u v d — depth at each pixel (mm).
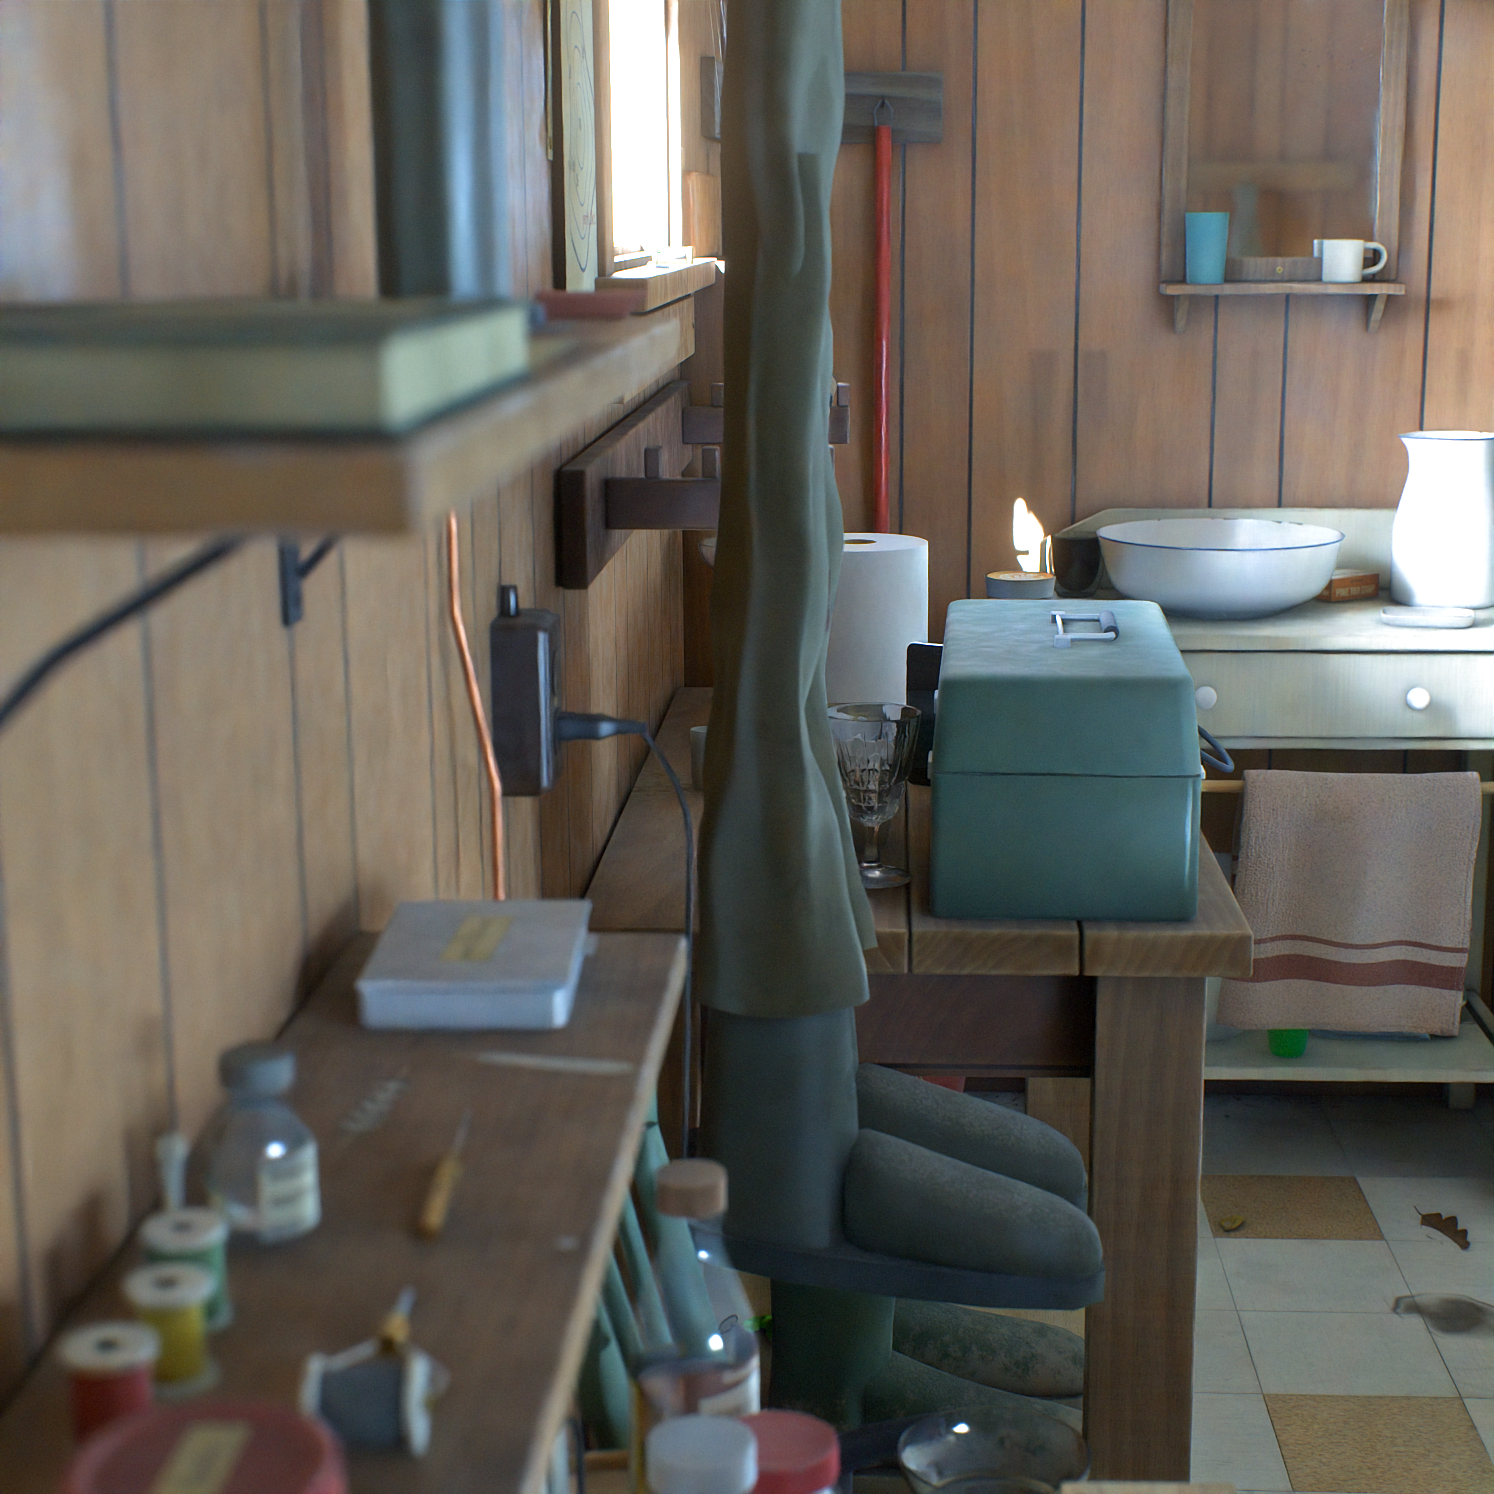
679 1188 1098
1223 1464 2770
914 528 3768
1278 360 3686
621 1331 1448
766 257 1510
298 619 1037
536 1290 775
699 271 2593
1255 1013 3382
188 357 515
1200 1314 3147
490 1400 703
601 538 1951
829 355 1740
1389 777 3330
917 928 1915
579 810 2017
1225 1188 3551
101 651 791
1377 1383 2959
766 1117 1653
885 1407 2163
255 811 984
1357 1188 3547
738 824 1601
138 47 826
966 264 3682
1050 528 3757
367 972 1030
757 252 1513
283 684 1029
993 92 3628
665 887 2036
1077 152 3640
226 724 941
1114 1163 1972
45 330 531
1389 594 3605
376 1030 1022
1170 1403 2012
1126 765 1898
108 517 502
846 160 3660
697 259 2798
